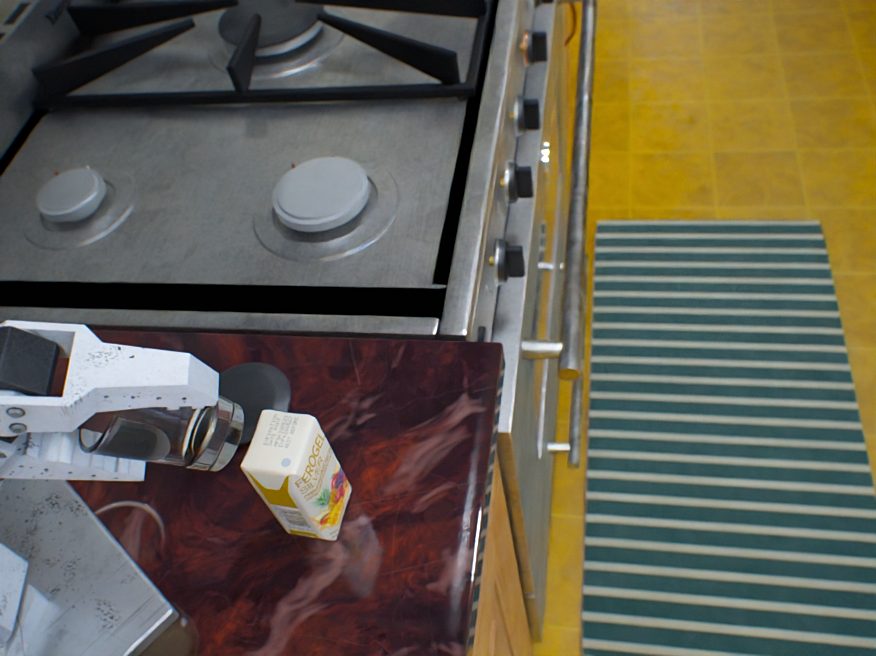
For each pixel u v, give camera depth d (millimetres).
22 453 344
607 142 2082
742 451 1491
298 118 848
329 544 528
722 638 1295
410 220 729
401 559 515
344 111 845
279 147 822
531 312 908
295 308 682
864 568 1332
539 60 984
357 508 542
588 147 991
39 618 508
